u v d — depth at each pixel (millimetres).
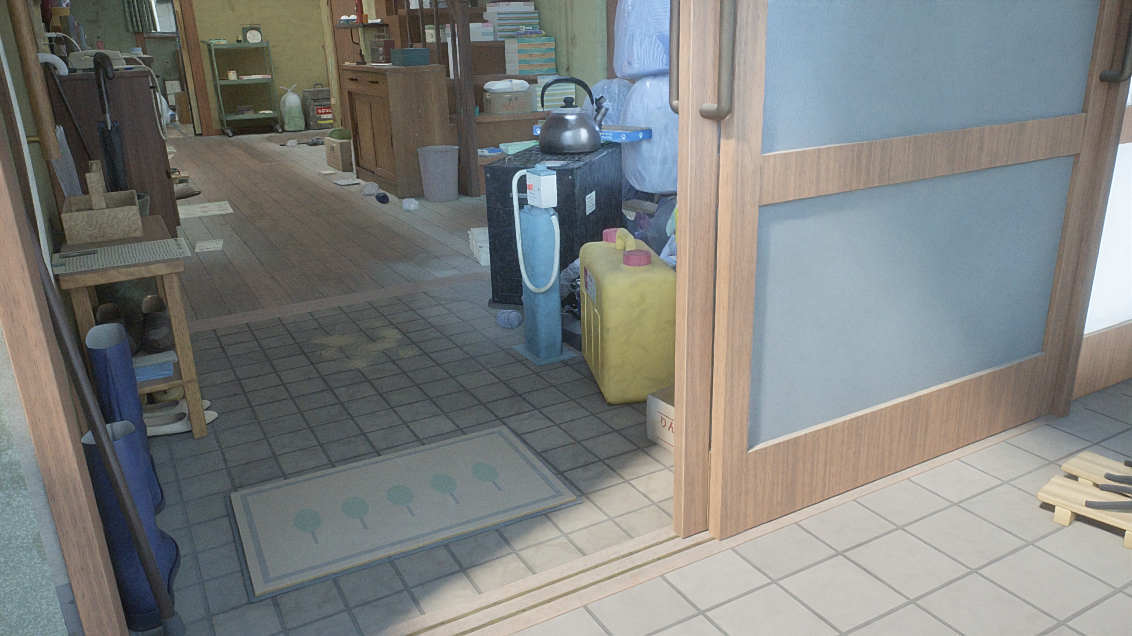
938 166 1500
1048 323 1825
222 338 2583
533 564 1450
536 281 2259
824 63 1319
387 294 2960
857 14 1324
